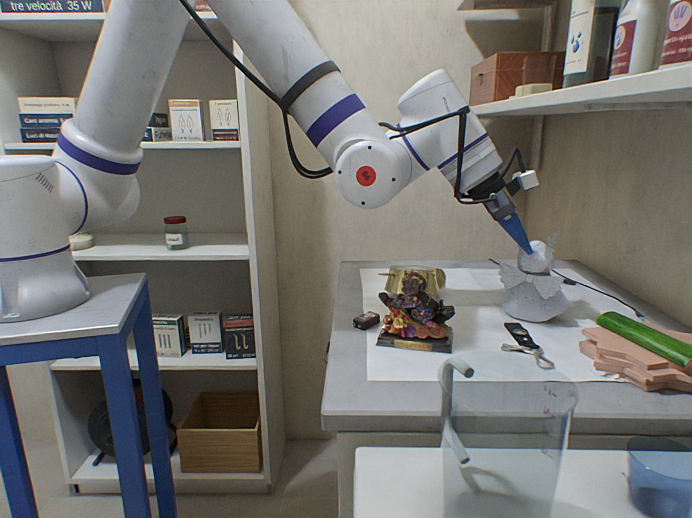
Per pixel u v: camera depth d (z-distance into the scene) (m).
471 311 0.894
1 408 1.105
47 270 0.881
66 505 1.615
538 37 1.497
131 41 0.866
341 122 0.681
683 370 0.620
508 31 1.495
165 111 1.574
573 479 0.514
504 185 0.809
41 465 1.809
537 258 0.816
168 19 0.868
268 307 1.558
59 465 1.806
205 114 1.573
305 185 1.646
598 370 0.668
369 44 1.516
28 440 1.956
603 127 1.126
